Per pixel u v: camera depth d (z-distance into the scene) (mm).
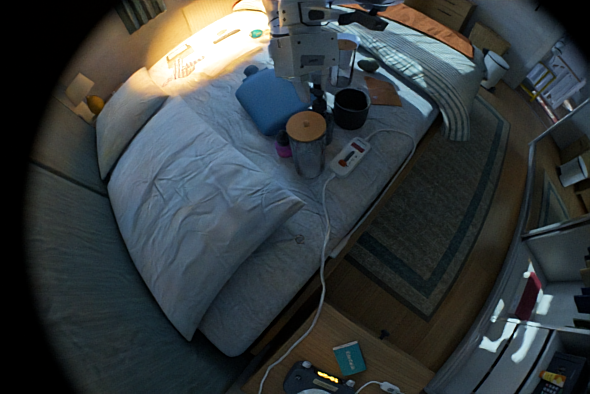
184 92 584
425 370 466
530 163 1214
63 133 229
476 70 617
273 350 618
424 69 534
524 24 594
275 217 423
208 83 590
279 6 205
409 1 1158
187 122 433
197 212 374
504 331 745
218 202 388
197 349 403
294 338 480
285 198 433
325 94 582
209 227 379
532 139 1334
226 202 392
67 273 143
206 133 429
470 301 1019
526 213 1033
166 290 357
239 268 477
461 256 1063
